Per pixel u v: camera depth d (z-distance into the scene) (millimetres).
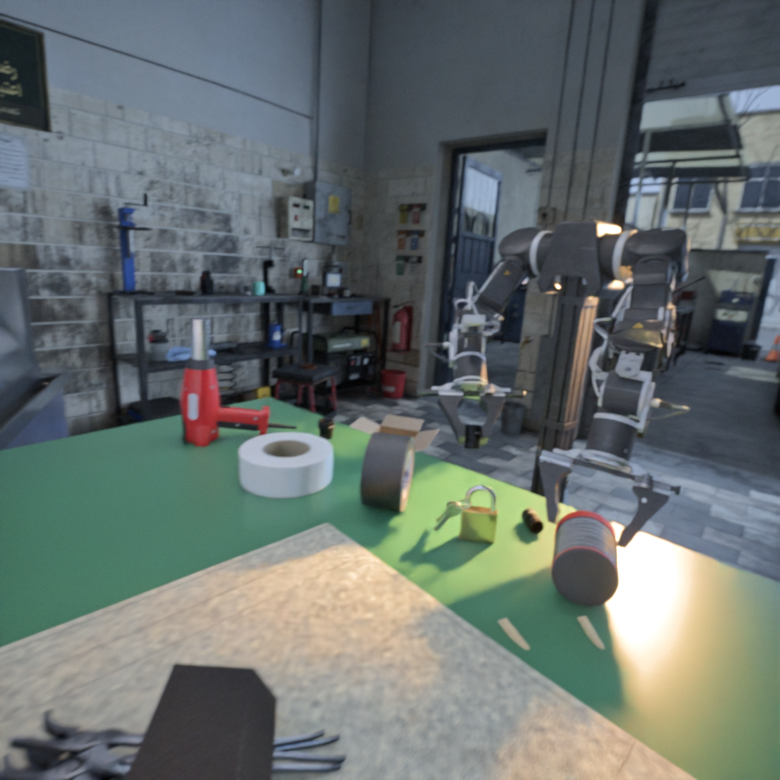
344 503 739
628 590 570
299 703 393
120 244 2702
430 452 2960
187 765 285
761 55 2475
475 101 3431
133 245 2828
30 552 568
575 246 978
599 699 417
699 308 8463
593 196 2999
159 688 397
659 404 604
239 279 3427
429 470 880
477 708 398
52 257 2524
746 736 387
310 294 3966
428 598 531
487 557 621
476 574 585
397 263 4041
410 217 3929
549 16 3016
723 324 7832
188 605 496
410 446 727
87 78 2492
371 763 348
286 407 1202
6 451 841
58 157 2452
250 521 671
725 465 3036
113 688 393
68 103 2436
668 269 819
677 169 7850
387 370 4221
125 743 322
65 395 2707
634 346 653
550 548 650
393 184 3990
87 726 359
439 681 423
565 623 509
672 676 446
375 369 4074
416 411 3788
